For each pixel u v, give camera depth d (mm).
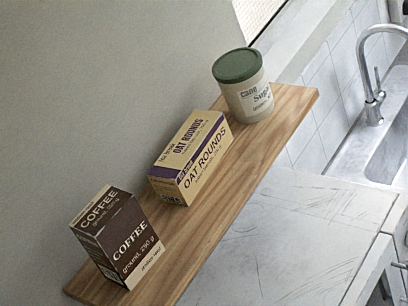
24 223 1148
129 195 1130
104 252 1109
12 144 1100
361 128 2029
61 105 1166
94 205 1142
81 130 1212
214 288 1433
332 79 1902
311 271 1381
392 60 2203
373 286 1348
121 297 1176
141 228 1162
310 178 1572
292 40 1790
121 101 1278
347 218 1449
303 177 1582
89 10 1178
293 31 1820
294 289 1363
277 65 1731
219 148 1343
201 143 1290
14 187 1118
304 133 1831
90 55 1198
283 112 1391
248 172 1296
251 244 1487
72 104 1185
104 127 1255
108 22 1217
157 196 1335
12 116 1091
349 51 1953
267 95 1379
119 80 1264
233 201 1253
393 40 2181
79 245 1258
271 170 1635
